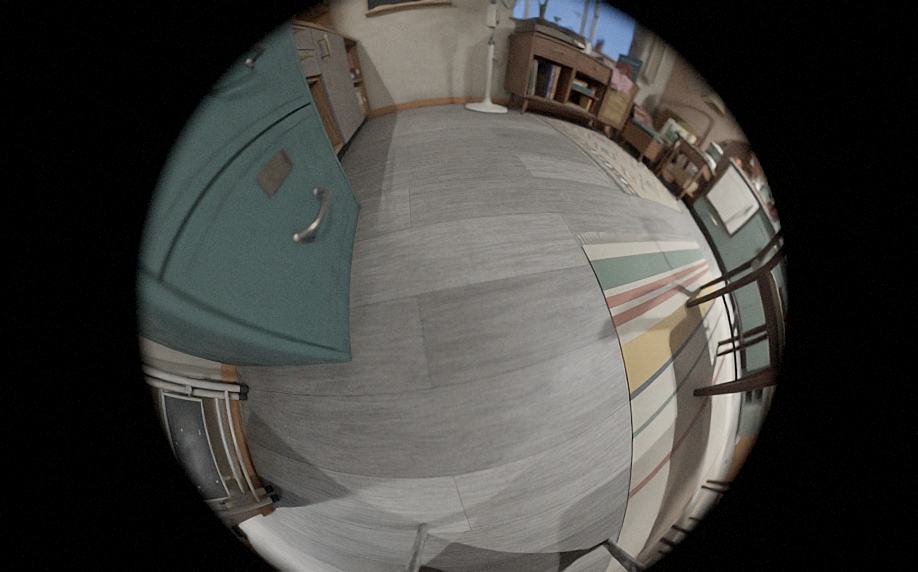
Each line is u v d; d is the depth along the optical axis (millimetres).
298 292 204
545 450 265
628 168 735
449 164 561
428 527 187
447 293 382
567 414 291
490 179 527
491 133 699
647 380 295
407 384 316
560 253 424
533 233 444
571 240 442
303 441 244
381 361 330
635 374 305
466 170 545
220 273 70
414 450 268
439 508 214
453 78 776
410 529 180
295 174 177
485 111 867
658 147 605
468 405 305
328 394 297
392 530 172
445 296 380
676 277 415
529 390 313
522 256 417
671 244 484
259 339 118
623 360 324
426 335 351
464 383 319
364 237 438
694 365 282
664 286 397
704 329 328
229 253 80
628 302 374
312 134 189
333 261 316
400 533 170
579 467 239
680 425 212
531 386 316
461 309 370
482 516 204
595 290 389
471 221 453
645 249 450
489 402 306
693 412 212
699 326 336
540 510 201
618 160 760
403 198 490
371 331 351
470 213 464
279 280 165
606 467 226
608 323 358
